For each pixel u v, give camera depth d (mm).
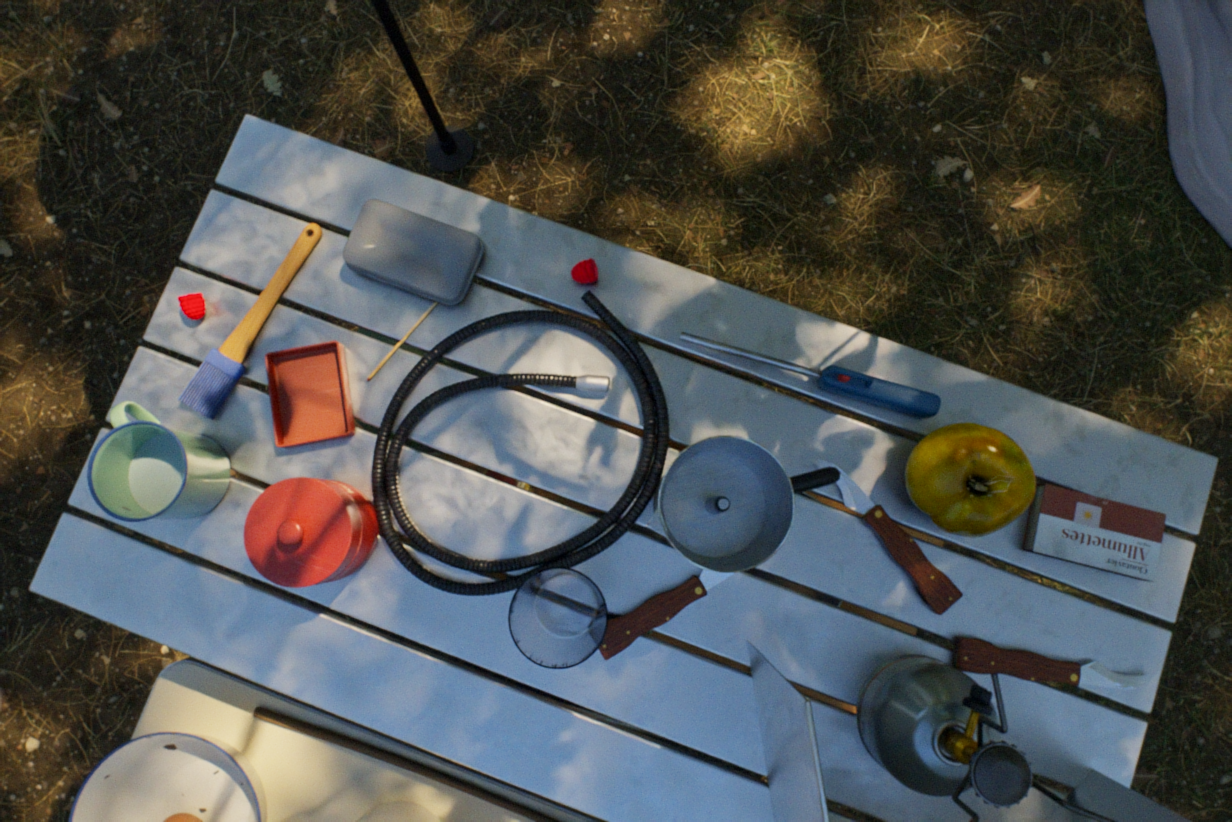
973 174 1585
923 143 1600
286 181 768
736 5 1644
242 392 740
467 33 1638
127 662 1461
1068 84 1617
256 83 1619
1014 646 704
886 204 1578
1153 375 1532
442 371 741
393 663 705
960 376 738
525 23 1641
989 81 1619
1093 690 699
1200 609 1466
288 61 1629
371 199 741
